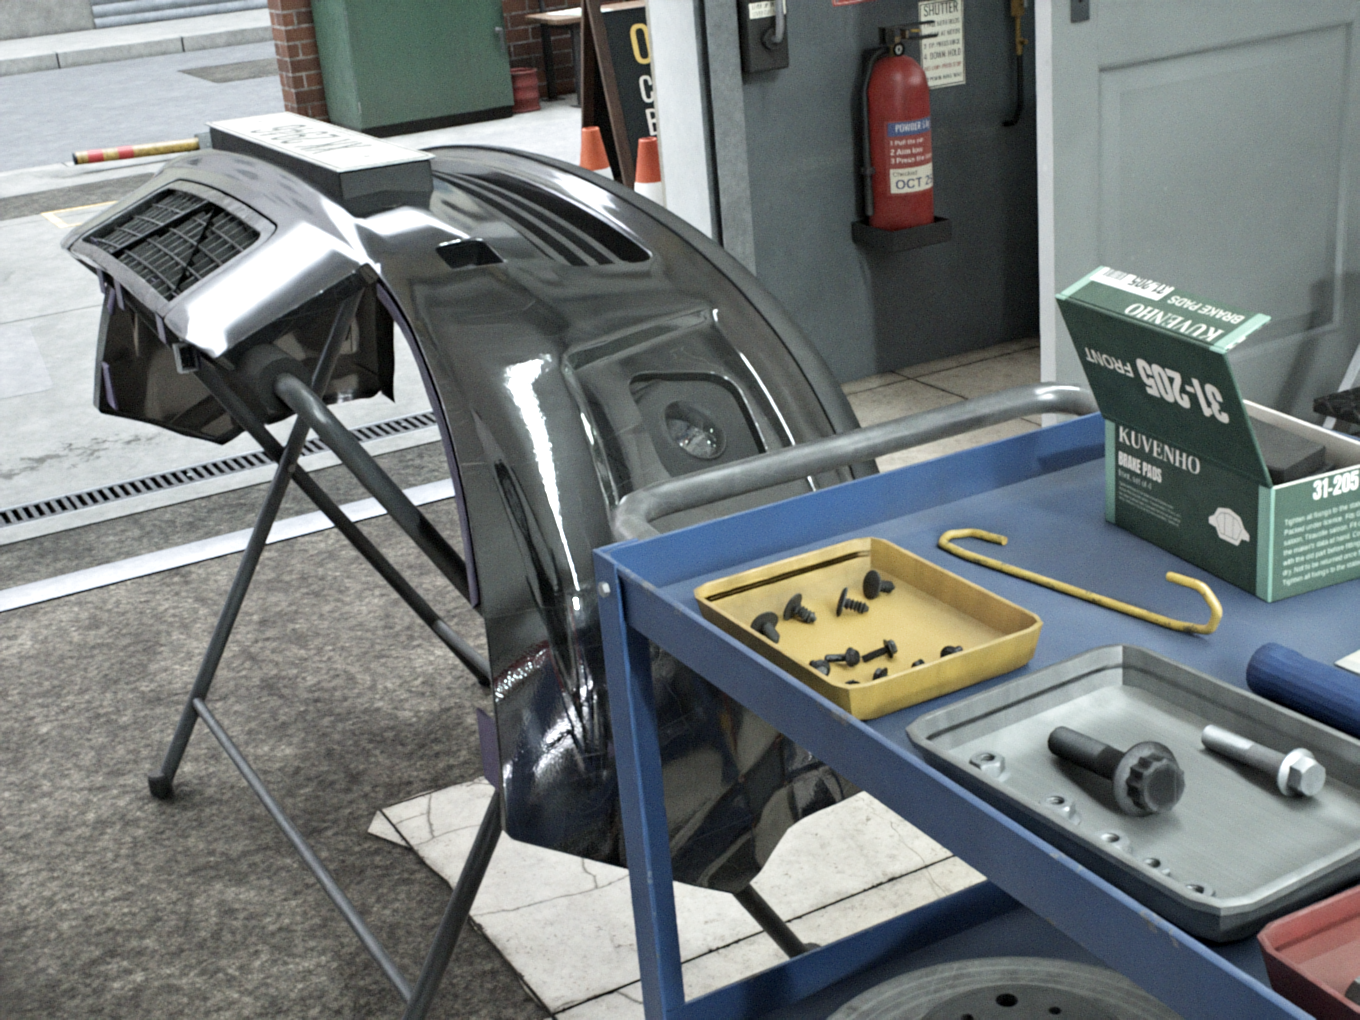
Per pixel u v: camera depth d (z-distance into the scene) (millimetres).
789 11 4095
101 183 8260
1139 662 986
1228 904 757
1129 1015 1263
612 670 1176
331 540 3740
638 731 1210
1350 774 875
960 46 4343
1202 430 1099
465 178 2236
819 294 4343
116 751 2926
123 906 2487
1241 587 1117
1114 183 3270
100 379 2872
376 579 3520
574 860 2490
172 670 3202
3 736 3013
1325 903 752
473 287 1729
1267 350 3586
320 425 1699
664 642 1102
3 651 3346
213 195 2107
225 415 3056
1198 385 1071
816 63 4165
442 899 2434
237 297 1831
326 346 2700
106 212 2337
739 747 1637
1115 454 1212
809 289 4325
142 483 4210
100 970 2347
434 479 4045
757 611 1137
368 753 2845
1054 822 830
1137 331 1098
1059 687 976
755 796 1648
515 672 1556
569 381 1653
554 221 2031
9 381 5128
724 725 1626
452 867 2500
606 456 1626
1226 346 1027
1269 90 3403
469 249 1814
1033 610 1115
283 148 2066
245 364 1759
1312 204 3544
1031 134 4517
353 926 2135
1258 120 3409
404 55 8746
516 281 1751
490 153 2341
